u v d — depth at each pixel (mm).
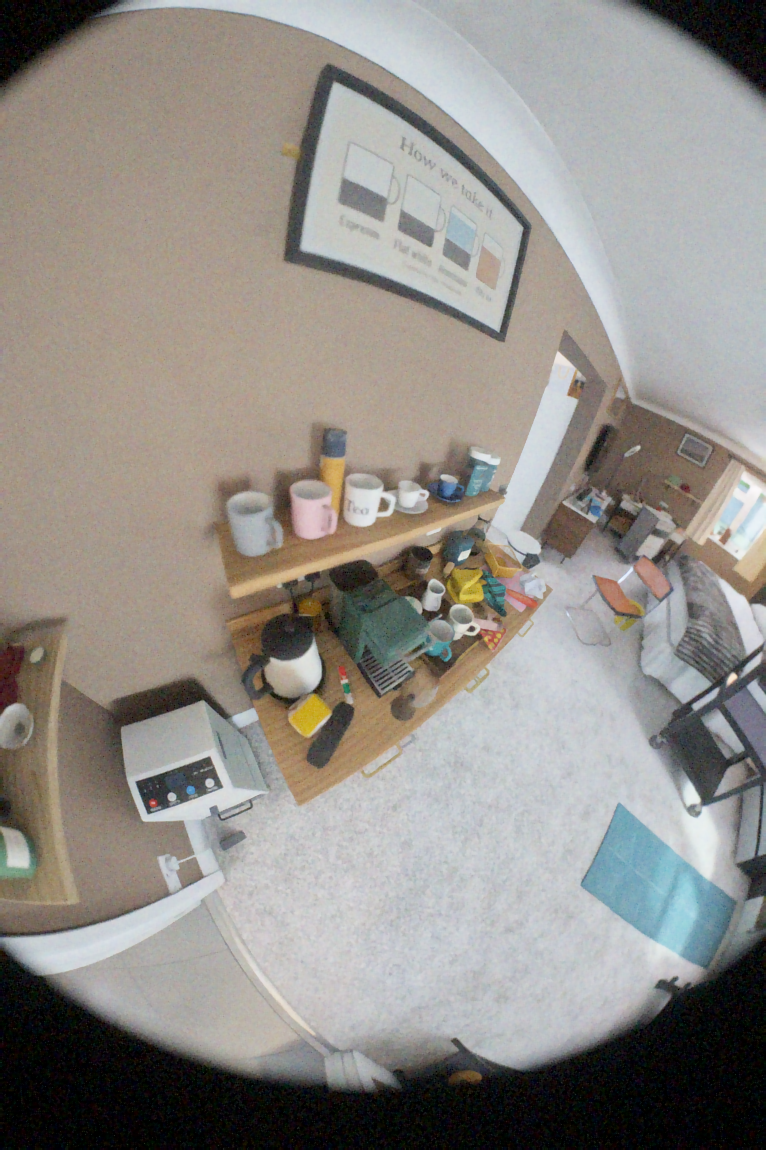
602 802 793
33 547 271
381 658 527
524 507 2859
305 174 227
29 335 153
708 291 415
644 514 2842
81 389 243
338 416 555
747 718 525
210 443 423
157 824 414
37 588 295
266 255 300
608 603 1658
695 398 1596
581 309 896
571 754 1078
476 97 178
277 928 340
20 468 217
